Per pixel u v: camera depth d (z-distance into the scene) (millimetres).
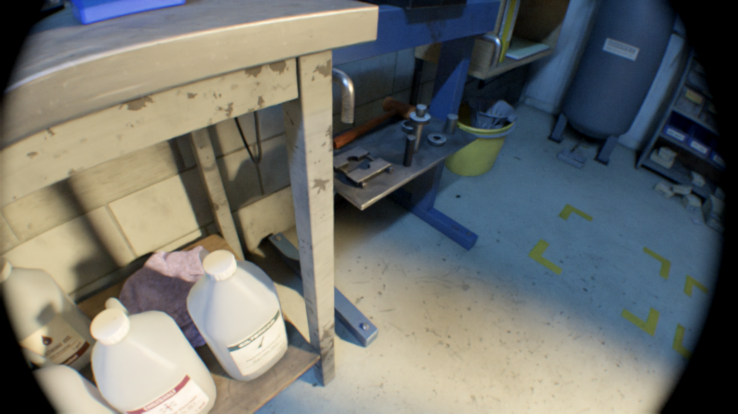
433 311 988
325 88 323
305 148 346
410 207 1321
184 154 795
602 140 1948
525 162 1681
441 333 932
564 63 2004
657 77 1629
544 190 1497
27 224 591
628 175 1646
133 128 219
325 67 310
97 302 726
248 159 942
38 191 584
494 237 1245
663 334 914
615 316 977
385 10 547
